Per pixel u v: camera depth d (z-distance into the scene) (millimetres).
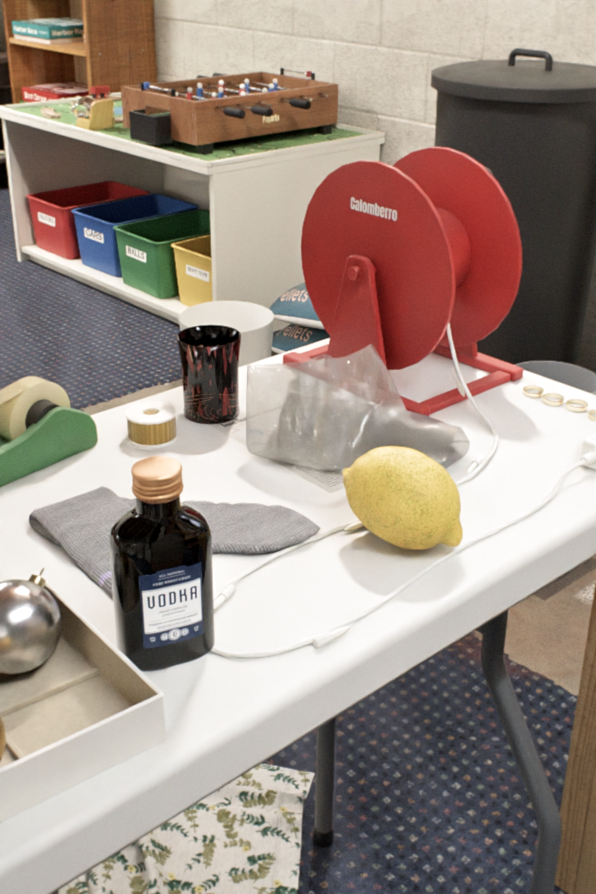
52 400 968
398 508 806
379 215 1053
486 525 881
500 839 1545
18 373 3052
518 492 931
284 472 959
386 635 748
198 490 928
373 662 740
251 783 1635
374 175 1042
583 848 1414
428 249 1019
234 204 3097
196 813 1578
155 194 3932
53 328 3378
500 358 2771
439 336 1042
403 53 3282
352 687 732
